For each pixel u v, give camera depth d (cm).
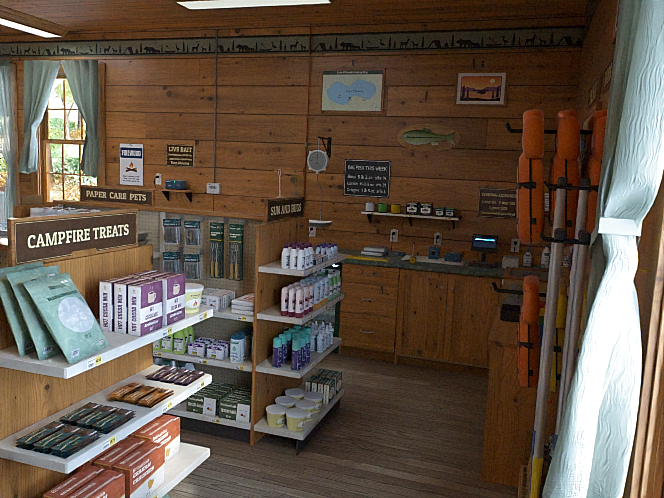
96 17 589.2
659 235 125.9
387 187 564.2
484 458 328.5
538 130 212.1
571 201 210.4
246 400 365.2
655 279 126.0
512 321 362.9
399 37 545.7
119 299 198.2
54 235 194.1
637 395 126.3
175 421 238.5
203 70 613.7
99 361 177.4
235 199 618.9
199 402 368.4
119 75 646.9
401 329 512.7
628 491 134.6
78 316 174.9
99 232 214.2
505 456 324.6
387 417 407.9
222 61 605.7
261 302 351.1
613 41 249.3
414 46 542.3
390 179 563.6
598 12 364.7
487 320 488.8
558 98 508.7
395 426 394.2
